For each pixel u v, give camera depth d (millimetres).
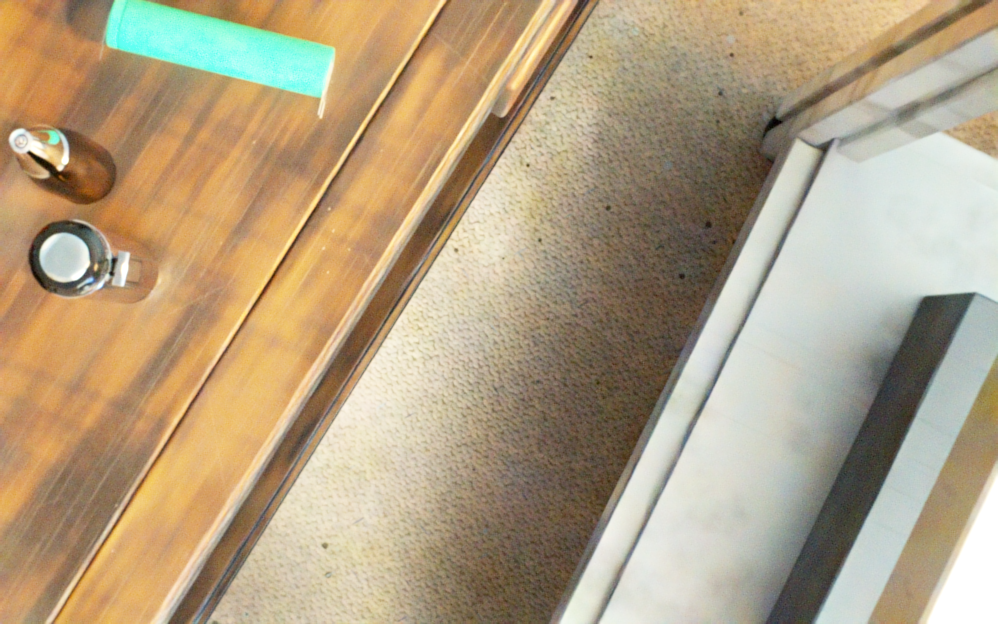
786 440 1132
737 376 1132
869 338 1135
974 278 1138
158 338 414
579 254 1280
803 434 1133
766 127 1279
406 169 416
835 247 1135
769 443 1132
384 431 1273
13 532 412
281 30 416
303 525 1270
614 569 1138
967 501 504
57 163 363
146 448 414
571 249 1279
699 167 1283
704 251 1283
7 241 413
